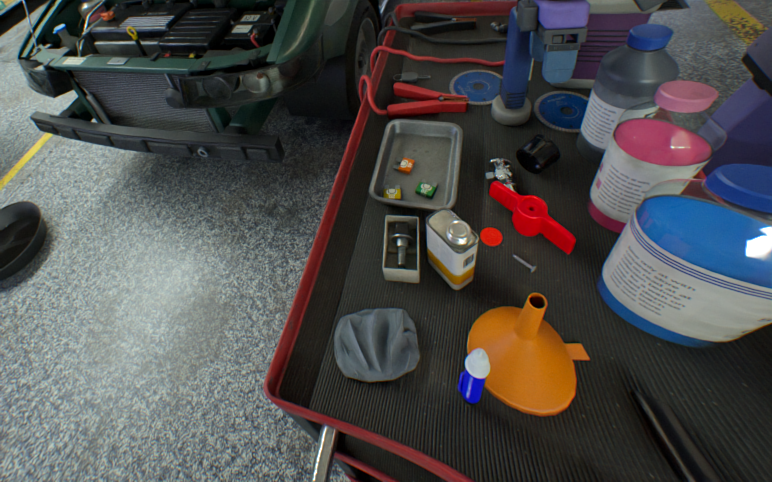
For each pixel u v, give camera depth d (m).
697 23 2.084
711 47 1.946
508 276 0.570
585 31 0.516
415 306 0.570
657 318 0.461
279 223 1.751
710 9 2.141
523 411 0.456
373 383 0.510
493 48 0.949
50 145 2.565
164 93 1.541
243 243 1.718
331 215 0.699
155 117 1.775
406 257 0.623
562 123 0.743
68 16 2.102
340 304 0.596
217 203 1.910
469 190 0.688
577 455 0.435
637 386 0.463
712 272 0.386
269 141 1.437
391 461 0.700
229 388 1.311
